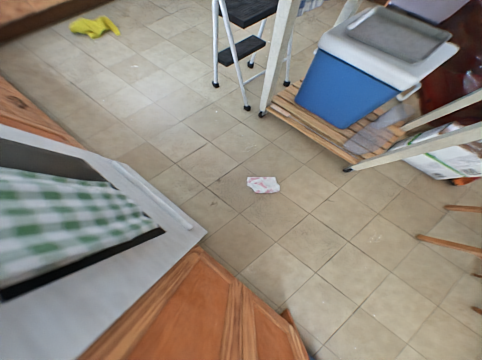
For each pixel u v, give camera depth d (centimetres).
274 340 46.2
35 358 13.3
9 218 16.2
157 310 30.1
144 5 123.0
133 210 33.8
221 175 86.3
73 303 18.1
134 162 87.5
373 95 57.4
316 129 82.7
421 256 76.9
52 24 115.5
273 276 73.4
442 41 49.0
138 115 95.8
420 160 84.3
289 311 68.9
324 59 57.7
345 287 72.7
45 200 21.4
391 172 88.6
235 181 85.6
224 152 90.1
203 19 119.9
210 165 87.8
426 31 50.5
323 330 68.1
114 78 103.1
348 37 50.5
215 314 39.8
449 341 67.9
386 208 83.0
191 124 94.7
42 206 20.3
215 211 81.0
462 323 69.7
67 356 14.5
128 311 26.5
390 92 53.3
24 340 13.7
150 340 25.6
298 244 77.4
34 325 14.8
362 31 50.9
